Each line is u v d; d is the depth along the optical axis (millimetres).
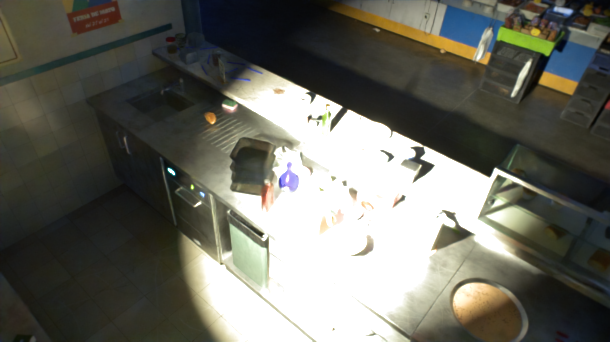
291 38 6165
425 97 5091
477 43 5719
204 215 2790
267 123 2987
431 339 1835
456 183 2331
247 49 5835
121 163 3372
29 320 1818
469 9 5561
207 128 2911
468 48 5831
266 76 3124
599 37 4714
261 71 3177
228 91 2943
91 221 3411
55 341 2668
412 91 5184
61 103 2997
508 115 4874
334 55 5818
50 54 2794
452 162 2467
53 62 2826
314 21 6672
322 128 2572
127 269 3087
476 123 4721
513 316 1932
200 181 2512
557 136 4602
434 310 1941
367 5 6520
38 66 2766
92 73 3069
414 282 2049
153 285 2998
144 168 3088
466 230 2316
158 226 3403
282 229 2262
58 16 2726
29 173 3054
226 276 3080
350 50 5957
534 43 4644
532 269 2140
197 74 3099
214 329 2773
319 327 2666
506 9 5068
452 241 2253
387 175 2355
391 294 1993
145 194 3352
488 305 1968
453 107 4950
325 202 2398
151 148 2743
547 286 2067
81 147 3275
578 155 4363
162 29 3340
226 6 6973
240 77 3095
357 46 6064
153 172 3008
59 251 3180
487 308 1956
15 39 2601
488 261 2165
